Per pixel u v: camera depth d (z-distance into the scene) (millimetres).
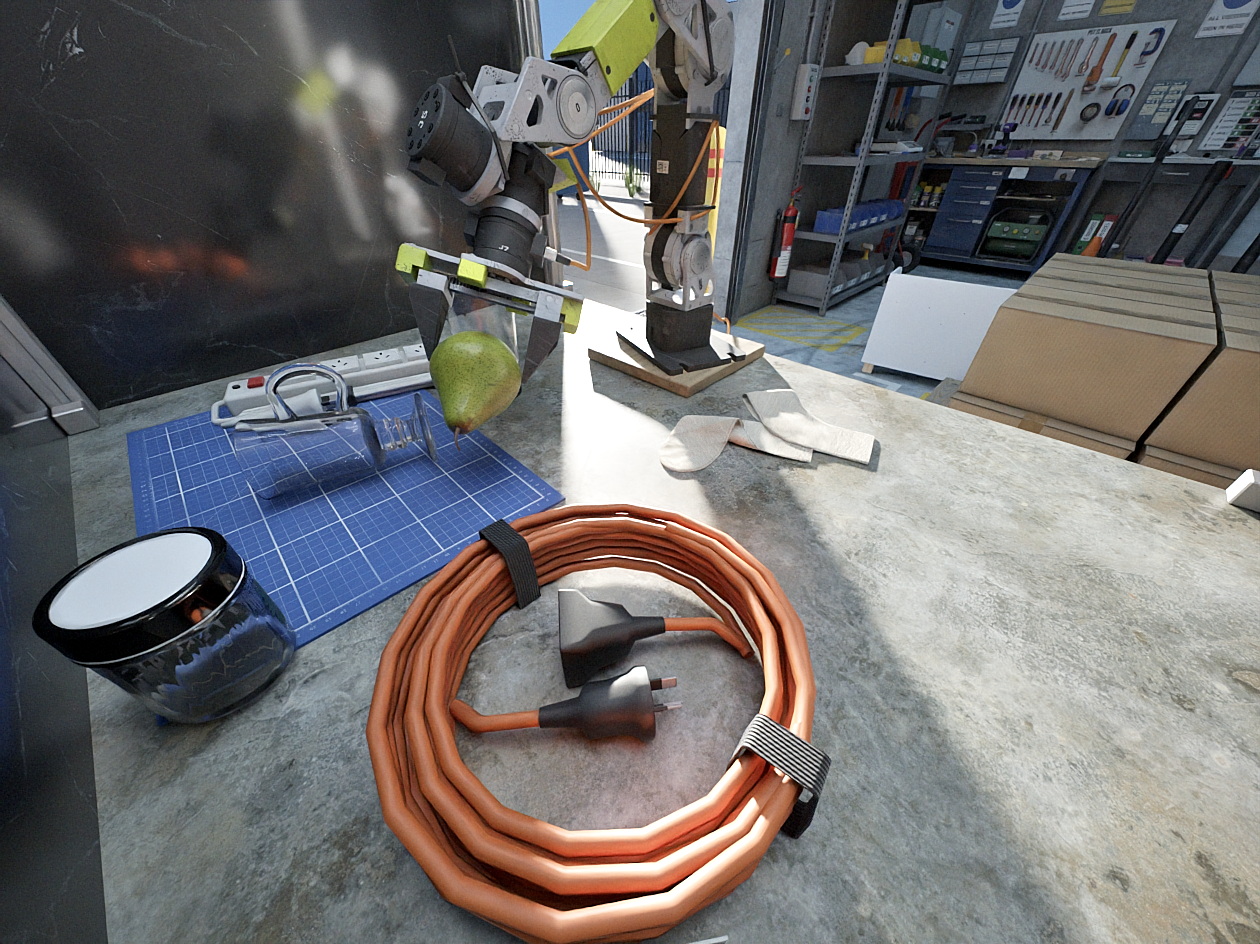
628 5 382
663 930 164
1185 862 211
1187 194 3580
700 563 313
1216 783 236
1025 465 463
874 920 196
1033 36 3764
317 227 645
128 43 470
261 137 567
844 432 511
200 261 575
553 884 169
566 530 323
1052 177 3664
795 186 3066
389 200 694
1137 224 3821
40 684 246
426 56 652
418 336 771
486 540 312
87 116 471
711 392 598
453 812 187
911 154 3213
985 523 395
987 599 330
